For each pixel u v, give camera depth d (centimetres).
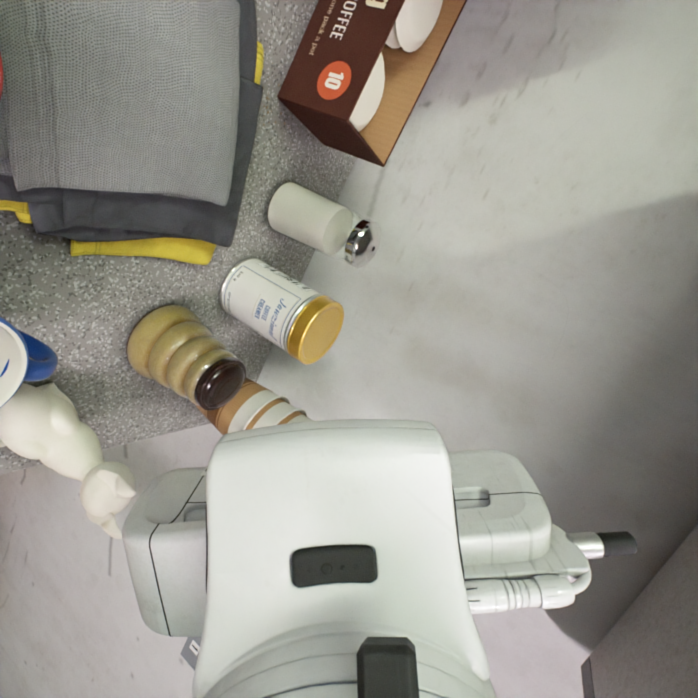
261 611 10.3
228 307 49.7
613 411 47.7
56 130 25.5
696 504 44.6
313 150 49.9
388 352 59.6
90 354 39.2
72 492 94.5
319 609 10.3
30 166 25.6
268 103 41.1
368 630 10.1
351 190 61.3
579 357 49.0
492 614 54.3
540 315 50.7
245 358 60.7
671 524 45.6
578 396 49.2
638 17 45.4
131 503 85.4
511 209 51.8
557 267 49.7
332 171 55.0
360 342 61.4
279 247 54.2
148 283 40.5
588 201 48.1
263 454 10.6
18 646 107.2
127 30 25.0
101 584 90.8
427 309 56.9
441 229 55.7
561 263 49.5
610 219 47.2
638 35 45.5
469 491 20.2
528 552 17.1
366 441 10.7
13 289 30.9
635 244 46.2
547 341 50.5
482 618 54.9
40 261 31.5
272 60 39.0
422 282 57.1
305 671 9.3
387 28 36.6
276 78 40.4
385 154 47.3
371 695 7.5
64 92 24.5
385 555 10.4
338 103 38.5
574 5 48.1
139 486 84.1
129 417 47.6
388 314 59.4
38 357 29.1
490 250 53.0
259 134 42.2
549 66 49.4
